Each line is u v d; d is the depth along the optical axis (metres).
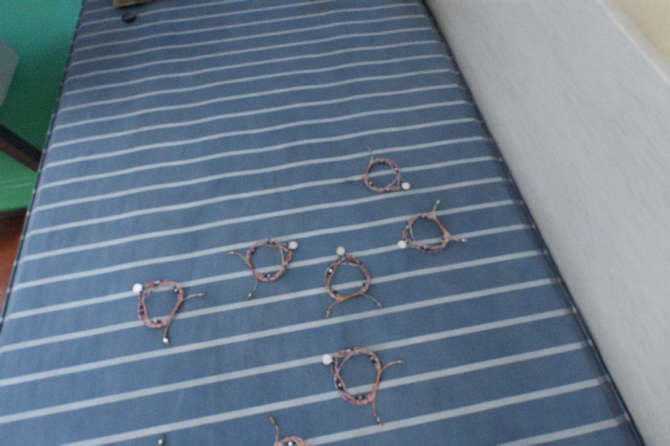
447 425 0.369
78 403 0.391
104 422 0.380
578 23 0.371
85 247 0.479
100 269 0.463
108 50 0.666
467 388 0.385
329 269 0.452
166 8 0.714
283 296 0.438
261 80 0.610
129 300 0.439
